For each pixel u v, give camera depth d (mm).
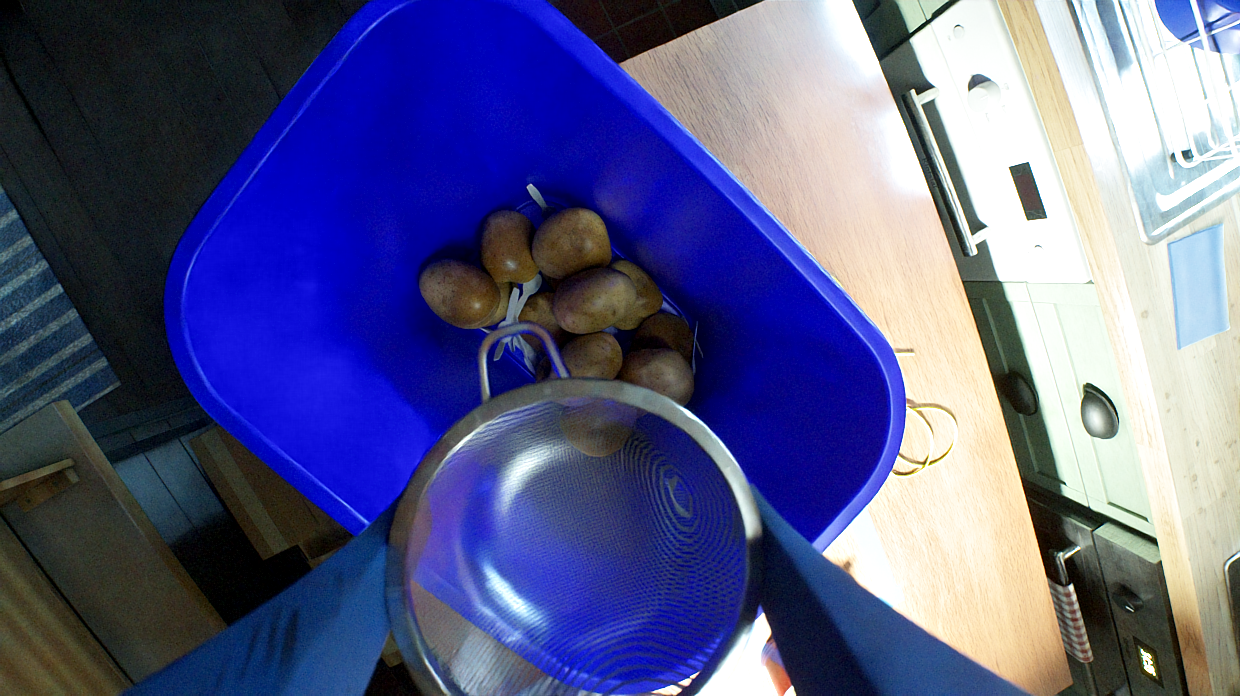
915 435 647
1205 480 561
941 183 684
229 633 53
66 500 587
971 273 787
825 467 262
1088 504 768
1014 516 682
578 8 1255
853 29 565
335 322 312
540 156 402
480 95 281
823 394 289
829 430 276
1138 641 728
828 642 61
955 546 680
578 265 456
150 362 1284
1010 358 812
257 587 1402
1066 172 516
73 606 608
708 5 1281
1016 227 647
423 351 412
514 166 428
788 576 76
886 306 617
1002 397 870
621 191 330
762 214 208
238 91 1208
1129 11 469
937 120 694
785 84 569
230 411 201
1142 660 736
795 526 249
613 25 1271
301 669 51
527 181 485
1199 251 510
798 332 290
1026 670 730
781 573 79
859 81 575
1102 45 466
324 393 262
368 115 224
